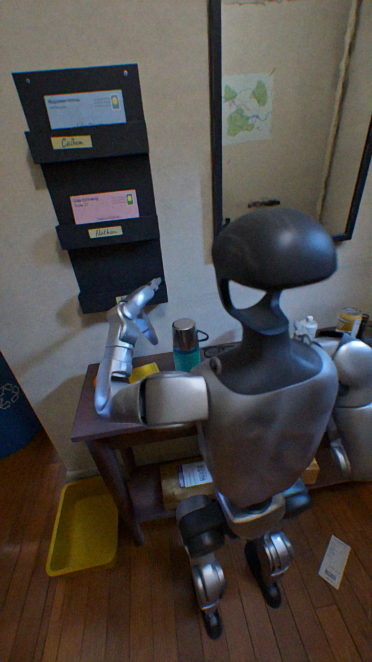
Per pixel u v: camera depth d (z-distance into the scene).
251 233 0.261
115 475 0.847
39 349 0.952
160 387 0.353
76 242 0.740
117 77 0.610
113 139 0.632
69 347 0.964
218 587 0.736
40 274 0.816
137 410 0.377
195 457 1.264
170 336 1.000
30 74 0.588
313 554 1.075
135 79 0.616
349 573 1.016
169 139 0.685
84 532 1.212
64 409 1.117
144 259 0.835
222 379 0.346
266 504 0.538
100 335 0.956
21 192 0.700
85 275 0.835
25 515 1.301
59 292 0.854
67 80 0.601
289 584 1.005
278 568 0.827
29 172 0.680
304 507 0.612
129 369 0.536
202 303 0.946
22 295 0.842
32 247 0.773
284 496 0.602
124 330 0.545
